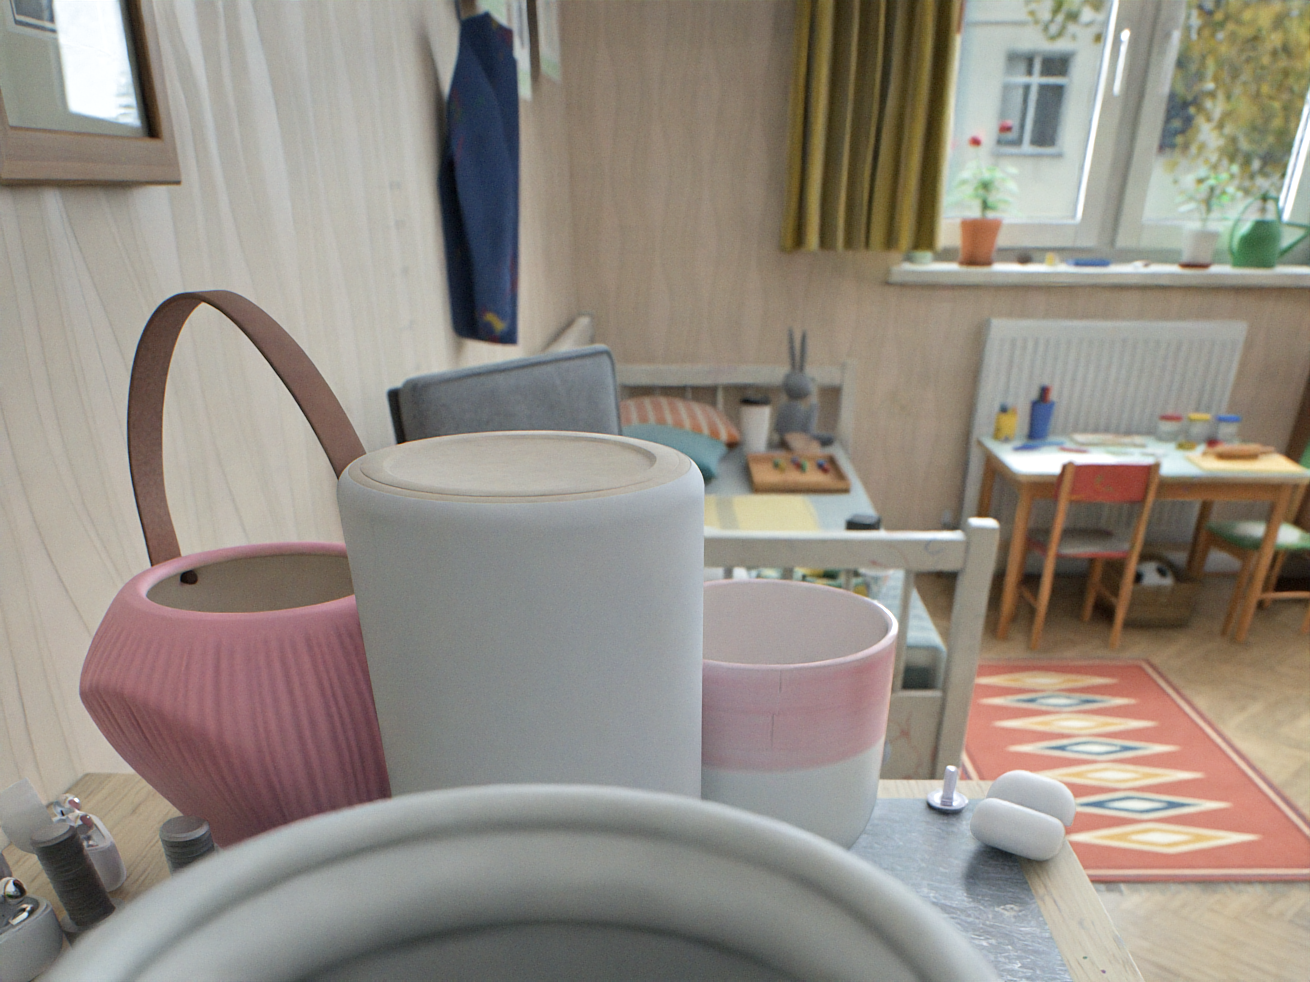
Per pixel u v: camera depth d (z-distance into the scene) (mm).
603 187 3085
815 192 2938
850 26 2753
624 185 3081
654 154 3039
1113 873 2071
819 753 524
